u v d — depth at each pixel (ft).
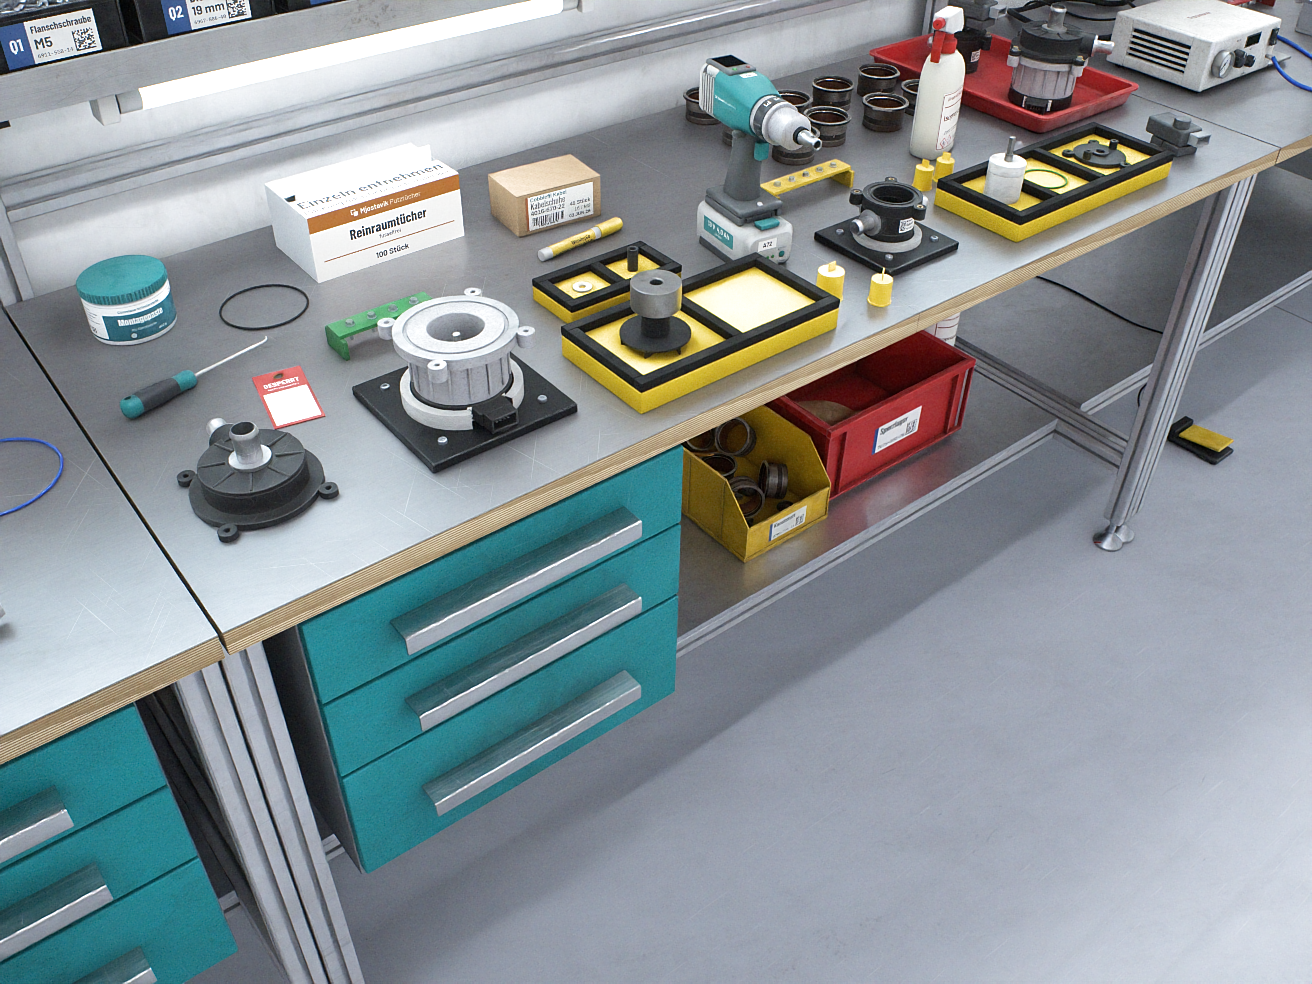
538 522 4.117
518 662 4.287
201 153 4.939
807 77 6.823
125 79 3.766
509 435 3.996
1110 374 8.400
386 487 3.813
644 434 4.056
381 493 3.789
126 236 5.099
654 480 4.411
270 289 4.811
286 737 3.867
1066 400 8.191
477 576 4.059
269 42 4.006
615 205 5.452
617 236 5.207
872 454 7.284
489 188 5.279
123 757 3.466
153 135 4.948
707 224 5.050
